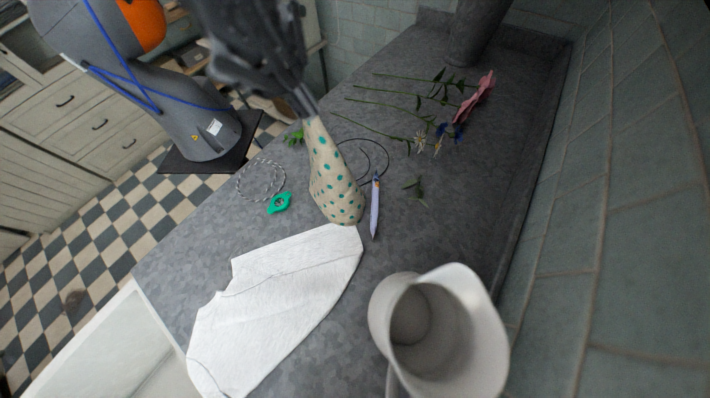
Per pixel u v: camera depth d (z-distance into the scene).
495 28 0.533
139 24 0.344
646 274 0.126
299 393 0.279
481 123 0.511
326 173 0.287
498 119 0.515
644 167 0.169
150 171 1.718
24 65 0.978
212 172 0.587
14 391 0.961
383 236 0.384
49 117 1.179
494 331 0.158
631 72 0.251
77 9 0.277
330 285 0.329
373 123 0.534
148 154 1.816
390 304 0.193
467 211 0.397
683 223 0.119
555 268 0.209
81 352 0.342
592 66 0.381
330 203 0.345
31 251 1.413
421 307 0.316
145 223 1.464
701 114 0.135
